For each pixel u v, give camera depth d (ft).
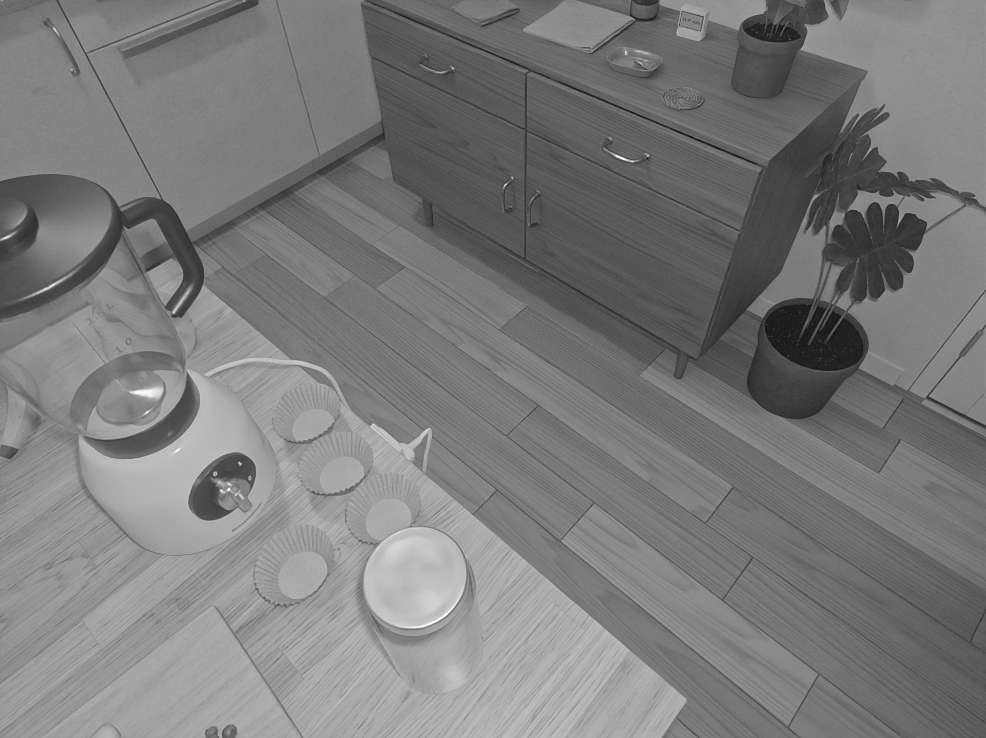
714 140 4.331
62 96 5.916
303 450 2.547
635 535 5.399
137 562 2.289
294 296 7.268
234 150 7.414
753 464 5.769
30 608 2.205
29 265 1.448
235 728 1.883
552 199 5.715
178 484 2.024
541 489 5.688
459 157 6.282
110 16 5.870
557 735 1.915
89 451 1.997
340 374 6.559
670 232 5.006
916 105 4.737
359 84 8.203
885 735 4.467
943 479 5.620
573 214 5.643
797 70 4.797
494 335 6.809
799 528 5.390
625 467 5.794
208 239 7.921
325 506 2.395
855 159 4.228
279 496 2.427
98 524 2.385
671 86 4.730
